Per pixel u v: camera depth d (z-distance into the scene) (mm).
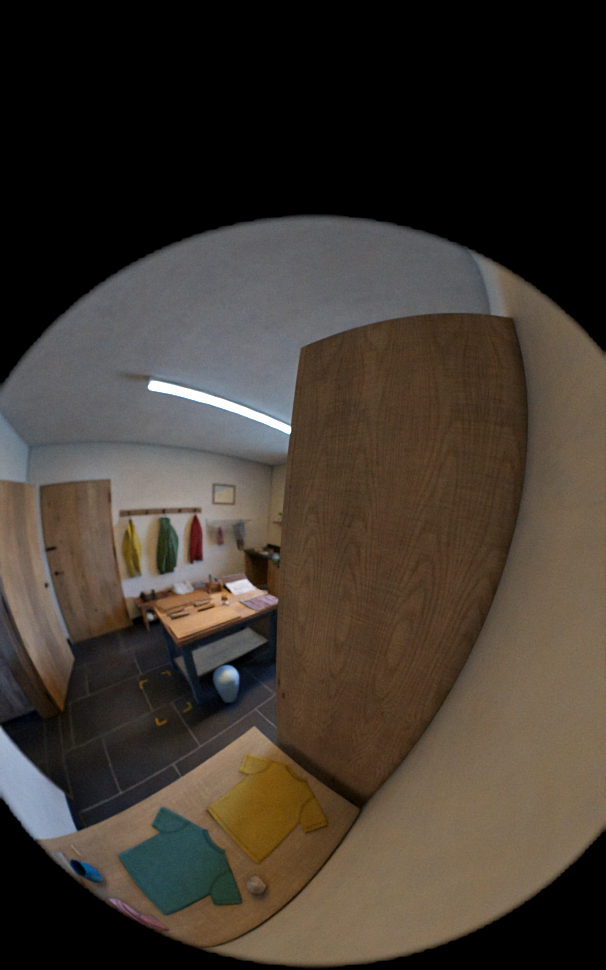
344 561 450
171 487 2545
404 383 272
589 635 56
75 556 1753
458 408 238
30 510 932
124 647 2157
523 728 86
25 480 908
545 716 70
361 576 433
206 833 403
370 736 519
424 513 327
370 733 516
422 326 202
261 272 230
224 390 1117
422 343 220
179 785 537
